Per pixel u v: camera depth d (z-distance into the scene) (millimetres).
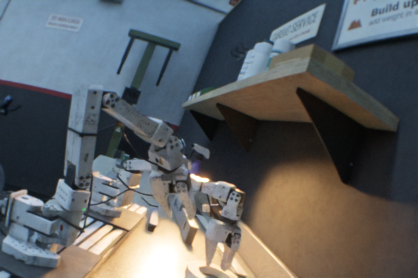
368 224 518
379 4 518
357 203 561
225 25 2670
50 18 2750
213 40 3101
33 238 441
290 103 685
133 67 3147
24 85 2987
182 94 3333
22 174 3328
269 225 894
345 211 592
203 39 3140
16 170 3299
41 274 402
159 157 529
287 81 520
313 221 694
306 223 719
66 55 2964
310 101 537
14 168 3286
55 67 2989
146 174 1868
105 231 660
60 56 2954
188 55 3186
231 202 645
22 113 3095
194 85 3317
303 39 938
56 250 484
